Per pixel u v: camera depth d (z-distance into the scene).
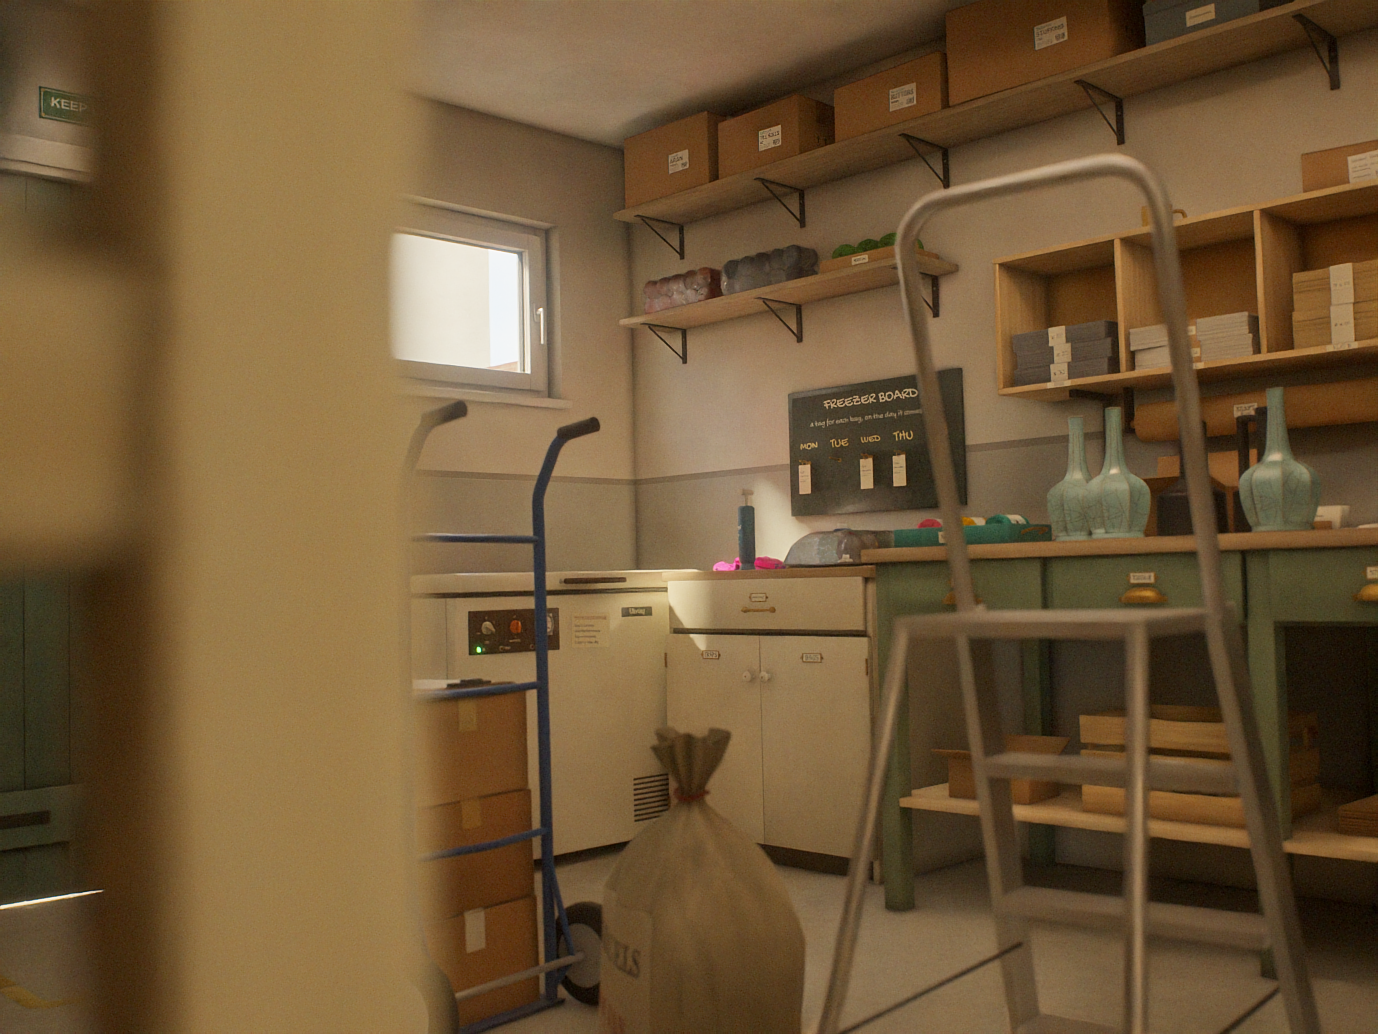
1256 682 2.749
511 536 2.649
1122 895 3.468
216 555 0.207
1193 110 3.648
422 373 4.638
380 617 0.226
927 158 4.273
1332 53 3.379
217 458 0.208
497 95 4.642
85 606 0.227
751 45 4.260
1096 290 3.827
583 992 2.670
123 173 0.220
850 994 2.707
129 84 0.219
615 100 4.721
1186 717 3.270
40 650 3.692
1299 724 2.982
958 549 1.769
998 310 3.752
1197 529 1.567
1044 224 3.970
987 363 4.102
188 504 0.205
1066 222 3.919
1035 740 3.455
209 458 0.207
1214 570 1.568
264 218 0.215
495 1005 2.602
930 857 3.834
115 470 0.208
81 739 0.228
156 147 0.211
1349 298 3.083
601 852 4.212
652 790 4.282
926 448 4.237
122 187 0.220
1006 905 1.845
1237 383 3.550
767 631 3.980
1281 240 3.318
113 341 0.209
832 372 4.533
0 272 0.198
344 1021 0.217
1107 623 1.461
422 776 0.231
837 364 4.519
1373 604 2.575
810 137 4.358
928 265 4.089
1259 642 2.746
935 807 3.306
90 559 0.226
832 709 3.773
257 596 0.211
